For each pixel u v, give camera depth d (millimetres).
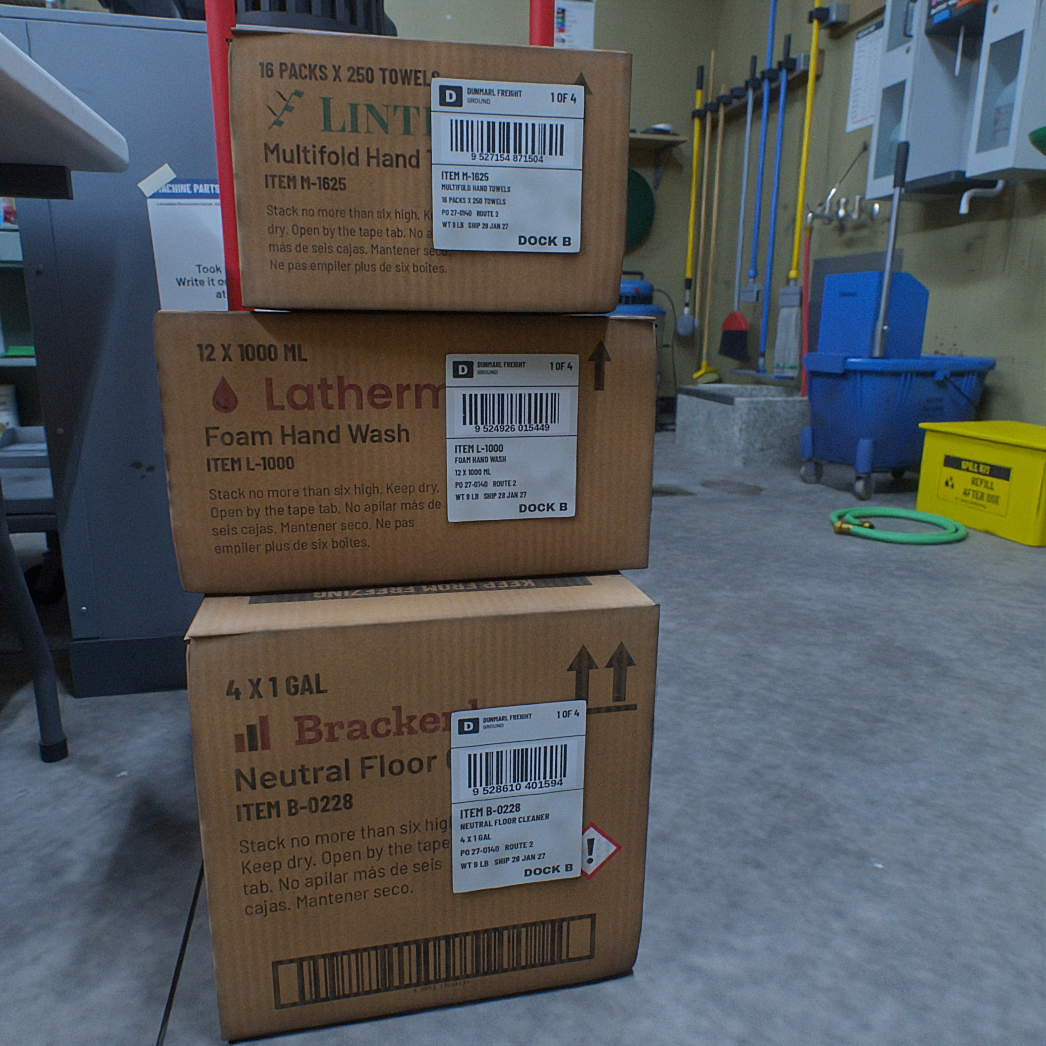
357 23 1103
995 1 2284
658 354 4335
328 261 542
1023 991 671
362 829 590
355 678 560
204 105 1025
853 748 1051
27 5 3488
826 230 3489
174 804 914
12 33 963
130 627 1159
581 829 628
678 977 681
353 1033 624
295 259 539
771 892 784
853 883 798
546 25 793
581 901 647
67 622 1450
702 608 1558
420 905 616
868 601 1608
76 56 984
